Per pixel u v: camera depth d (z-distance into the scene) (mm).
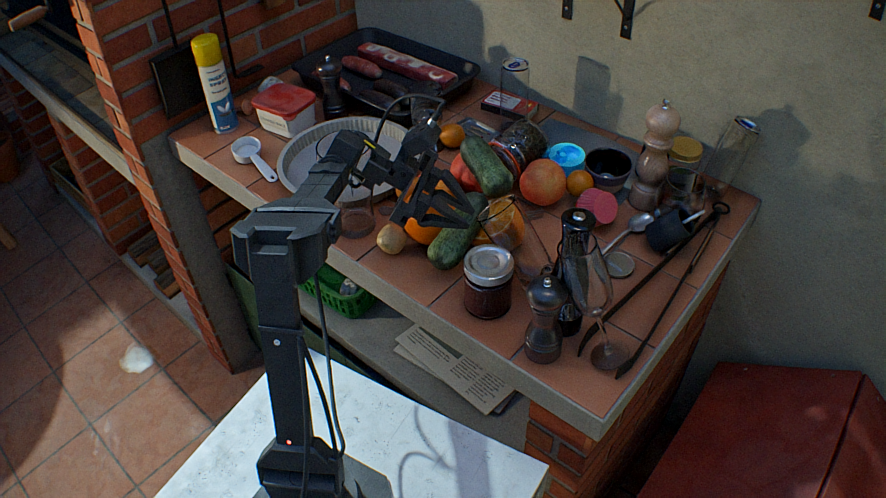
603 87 1307
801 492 1013
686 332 1249
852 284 1133
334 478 736
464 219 1026
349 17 1686
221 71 1308
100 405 1877
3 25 2148
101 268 2329
